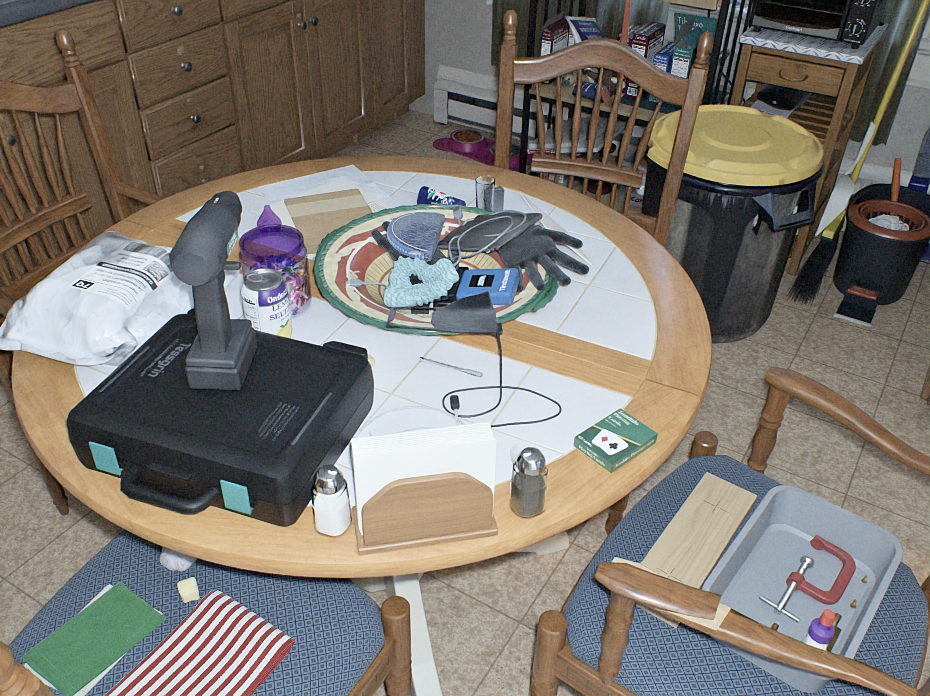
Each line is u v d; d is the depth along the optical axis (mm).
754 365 2519
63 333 1240
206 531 1018
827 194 2963
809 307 2763
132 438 1024
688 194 2336
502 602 1850
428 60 3828
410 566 997
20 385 1224
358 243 1431
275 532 1018
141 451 1027
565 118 3519
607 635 1146
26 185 1736
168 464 1022
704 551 1321
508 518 1041
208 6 2652
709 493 1417
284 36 2979
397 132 3805
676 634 1226
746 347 2588
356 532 1007
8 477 2119
